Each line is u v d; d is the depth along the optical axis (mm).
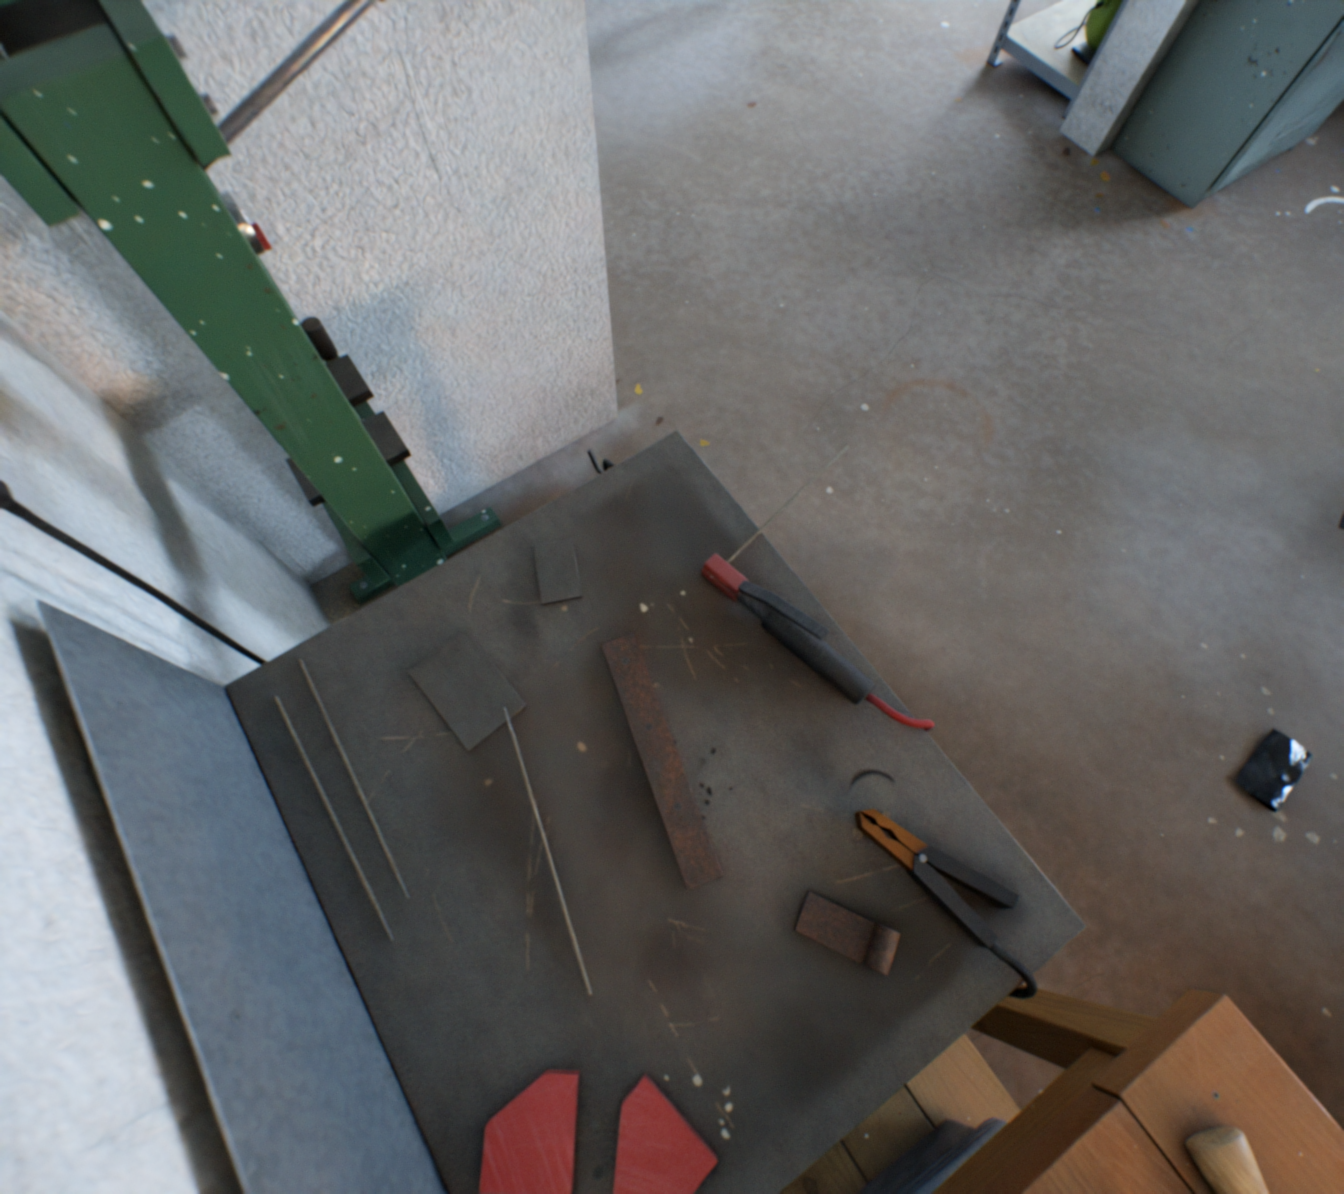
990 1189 601
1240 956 1398
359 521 874
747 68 2497
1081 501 1803
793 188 2258
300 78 904
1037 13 2439
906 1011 674
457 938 703
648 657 815
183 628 875
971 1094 1148
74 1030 406
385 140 1022
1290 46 1824
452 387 1483
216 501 1365
